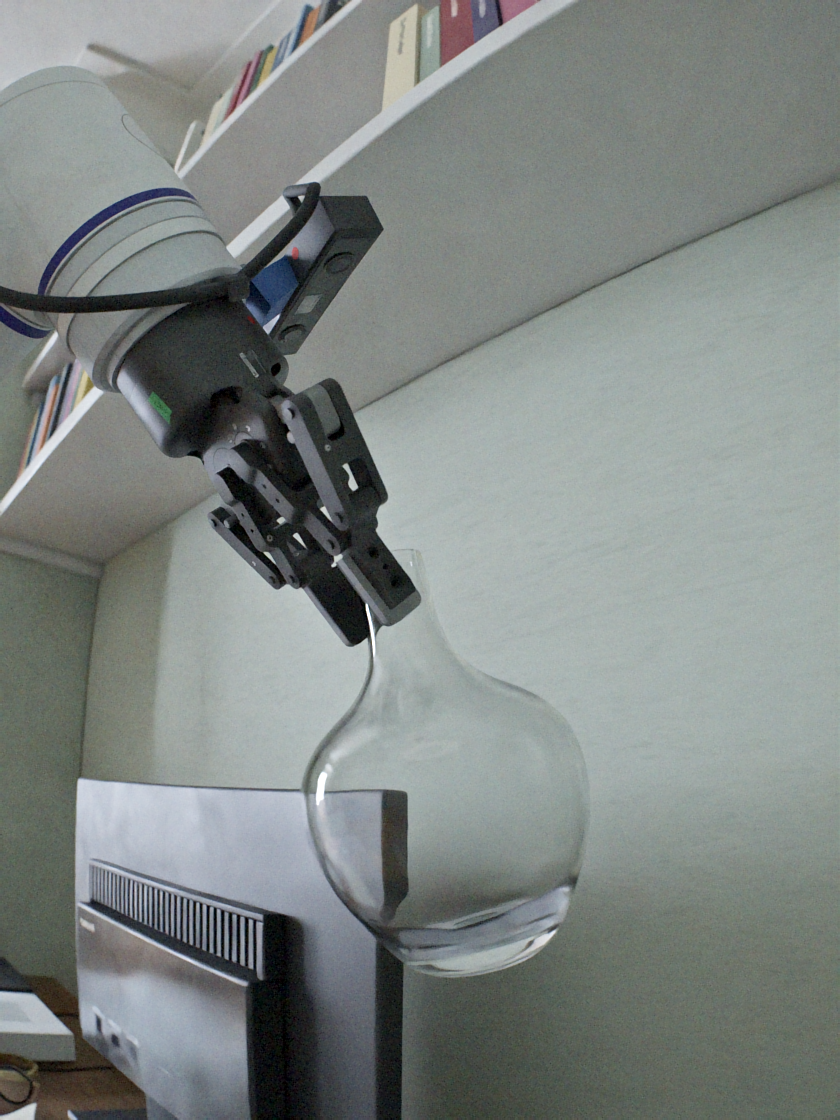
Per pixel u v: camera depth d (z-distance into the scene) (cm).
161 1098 48.1
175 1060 47.6
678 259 60.8
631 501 59.4
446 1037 57.5
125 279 30.4
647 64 42.0
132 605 129.9
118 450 99.8
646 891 49.2
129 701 121.7
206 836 56.1
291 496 32.6
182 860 58.2
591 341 66.4
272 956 45.0
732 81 42.0
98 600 145.1
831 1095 32.8
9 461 137.3
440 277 67.0
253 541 36.5
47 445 102.2
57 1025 72.8
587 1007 49.2
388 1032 38.4
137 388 32.5
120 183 30.6
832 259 49.2
